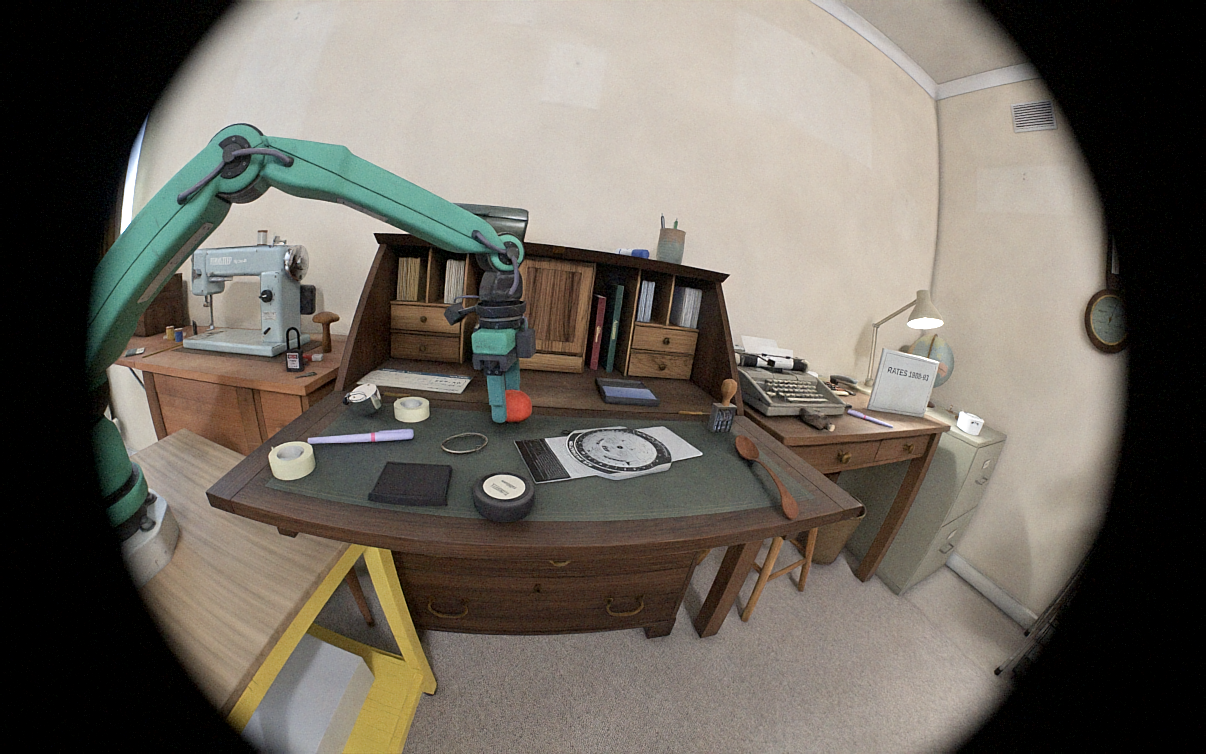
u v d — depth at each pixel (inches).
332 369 23.03
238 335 23.80
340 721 12.03
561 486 14.79
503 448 17.21
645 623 32.50
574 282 30.46
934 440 34.53
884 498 44.45
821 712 21.58
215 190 6.66
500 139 33.10
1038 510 26.01
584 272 30.50
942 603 32.47
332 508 10.02
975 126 34.88
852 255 46.26
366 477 12.36
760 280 43.96
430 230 13.36
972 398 42.92
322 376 21.43
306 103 25.61
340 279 33.14
